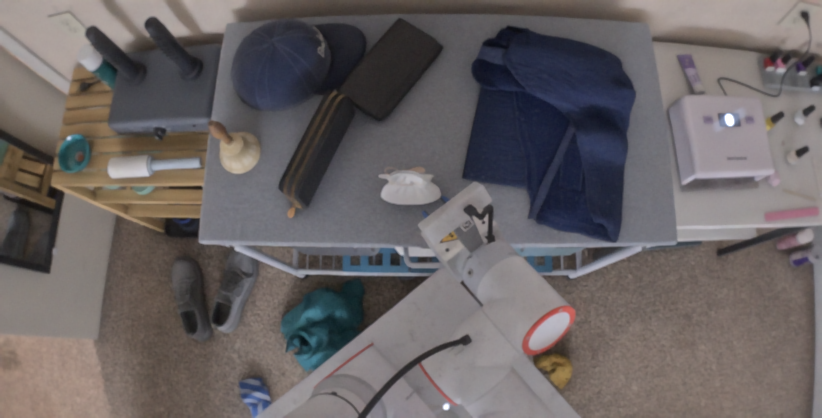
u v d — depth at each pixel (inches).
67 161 48.03
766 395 64.03
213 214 39.68
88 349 70.07
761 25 42.24
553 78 38.57
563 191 38.54
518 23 42.21
